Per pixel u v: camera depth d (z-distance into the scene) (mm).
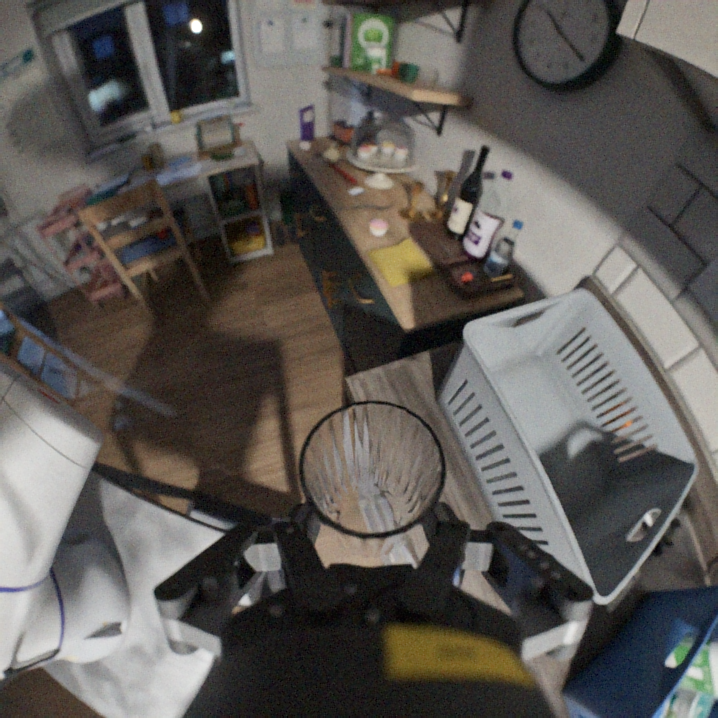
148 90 1117
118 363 1459
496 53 444
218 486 1165
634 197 338
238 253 1860
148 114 1246
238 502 1136
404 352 754
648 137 257
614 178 361
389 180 990
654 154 262
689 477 209
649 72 185
